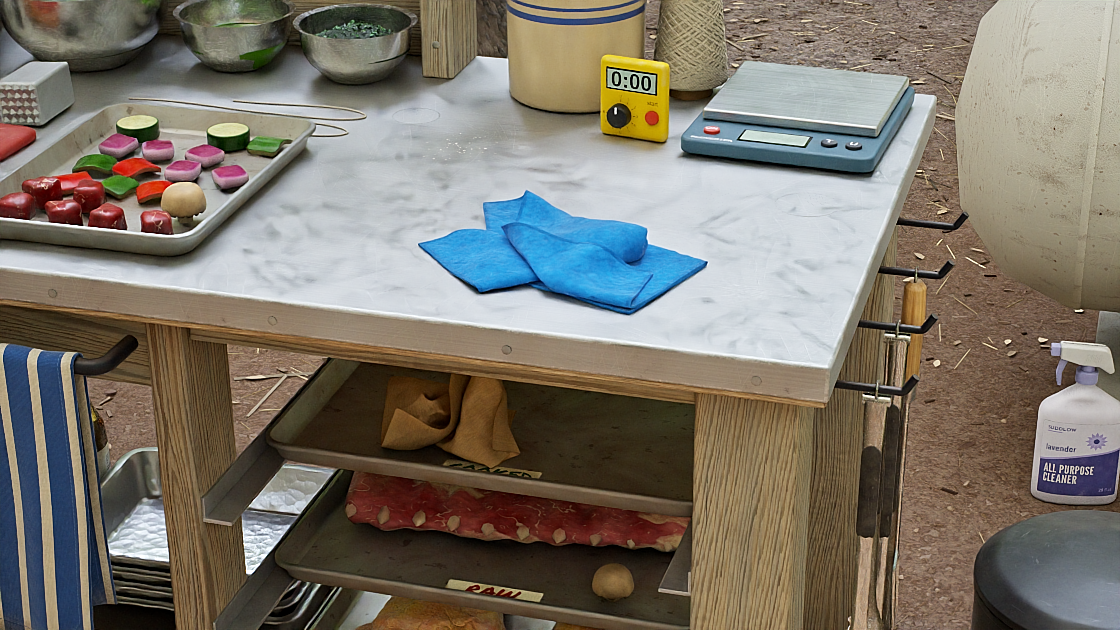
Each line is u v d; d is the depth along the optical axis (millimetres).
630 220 1921
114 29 2280
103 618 2525
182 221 1911
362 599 2316
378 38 2239
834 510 2372
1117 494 3254
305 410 2111
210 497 1942
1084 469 3192
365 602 2310
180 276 1810
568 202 1963
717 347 1672
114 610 2511
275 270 1820
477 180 2018
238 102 2236
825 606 2429
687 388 1686
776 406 1706
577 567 2113
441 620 2153
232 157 2077
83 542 1906
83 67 2318
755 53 5349
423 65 2305
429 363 1800
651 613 2034
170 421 1893
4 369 1853
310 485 2648
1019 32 3171
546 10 2146
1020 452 3382
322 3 2387
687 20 2187
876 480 1807
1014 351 3720
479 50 4929
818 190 1987
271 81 2301
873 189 1989
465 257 1833
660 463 2025
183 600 1978
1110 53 3070
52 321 1900
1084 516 2243
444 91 2265
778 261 1831
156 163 2063
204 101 2240
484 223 1917
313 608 2558
